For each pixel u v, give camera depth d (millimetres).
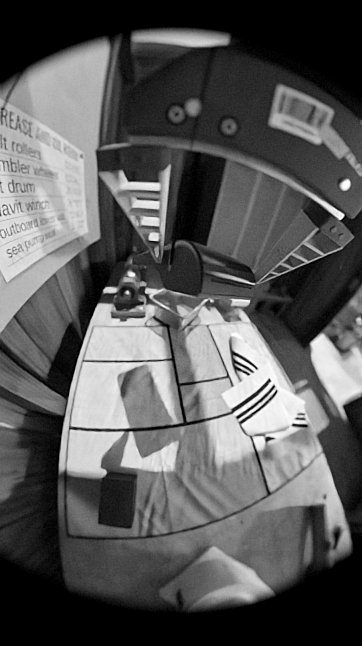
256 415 251
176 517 110
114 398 260
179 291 108
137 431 220
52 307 315
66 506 87
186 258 97
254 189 729
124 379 297
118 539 67
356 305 1541
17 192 74
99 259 559
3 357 101
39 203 116
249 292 124
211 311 539
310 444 184
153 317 467
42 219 134
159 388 295
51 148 85
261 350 418
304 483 127
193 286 93
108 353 340
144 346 374
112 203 773
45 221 142
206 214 1006
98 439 193
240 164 598
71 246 240
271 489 135
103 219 453
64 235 204
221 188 732
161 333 418
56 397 200
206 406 275
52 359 304
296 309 1936
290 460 174
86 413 224
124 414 240
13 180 61
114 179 55
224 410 270
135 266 507
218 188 761
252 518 98
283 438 212
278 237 1030
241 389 305
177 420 247
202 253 86
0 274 87
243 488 146
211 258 90
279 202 790
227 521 101
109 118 288
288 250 80
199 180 1012
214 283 93
